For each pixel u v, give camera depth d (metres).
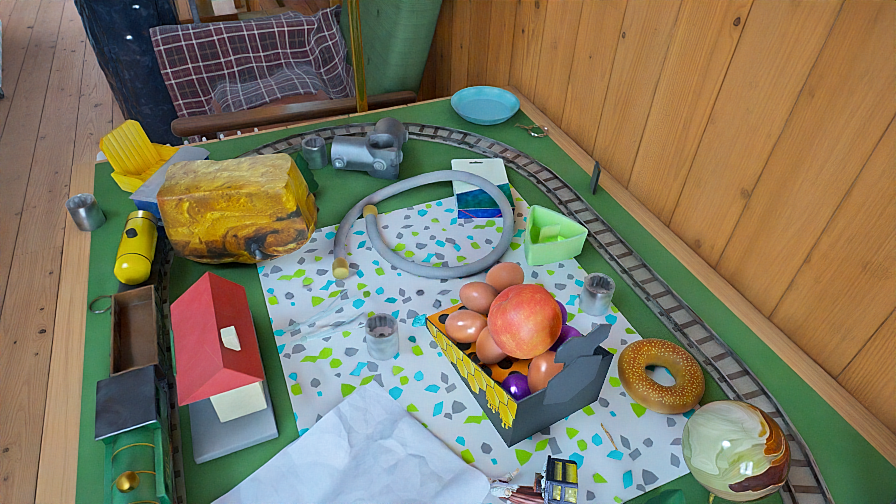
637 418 0.668
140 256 0.750
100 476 0.607
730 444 0.537
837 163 0.651
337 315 0.778
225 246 0.804
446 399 0.683
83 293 0.805
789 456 0.542
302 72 1.826
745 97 0.742
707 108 0.806
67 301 0.794
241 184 0.755
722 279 0.850
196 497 0.592
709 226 0.858
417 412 0.669
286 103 1.665
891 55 0.571
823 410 0.684
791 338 0.771
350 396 0.666
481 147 1.088
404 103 1.558
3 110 2.607
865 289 0.657
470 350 0.715
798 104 0.677
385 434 0.630
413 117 1.188
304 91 1.703
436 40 1.686
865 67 0.597
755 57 0.714
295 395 0.683
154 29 1.773
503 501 0.593
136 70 1.982
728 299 0.820
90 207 0.883
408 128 1.145
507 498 0.583
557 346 0.646
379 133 1.024
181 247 0.798
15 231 1.986
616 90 0.979
